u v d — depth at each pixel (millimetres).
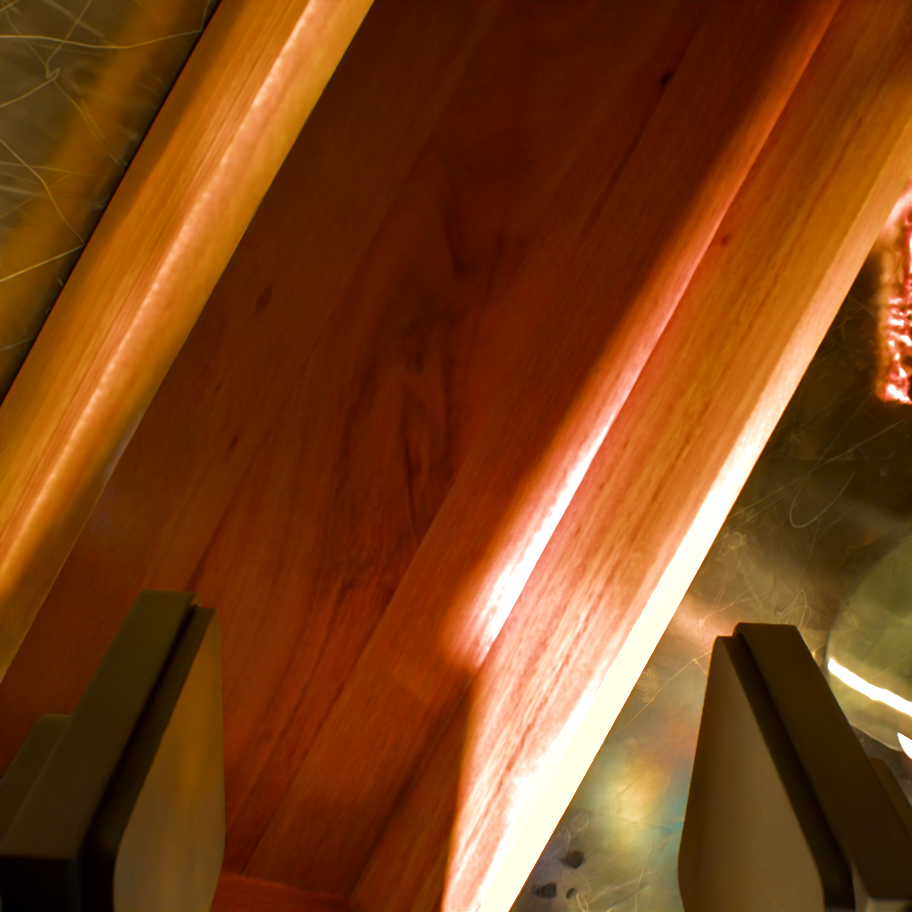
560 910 369
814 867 78
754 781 94
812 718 93
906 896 73
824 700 95
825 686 97
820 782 84
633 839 377
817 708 94
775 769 88
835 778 85
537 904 362
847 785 84
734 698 101
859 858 77
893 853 77
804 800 84
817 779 85
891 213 355
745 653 104
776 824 87
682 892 116
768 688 98
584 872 370
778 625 108
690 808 115
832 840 80
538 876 359
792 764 89
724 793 103
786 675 99
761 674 100
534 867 357
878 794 83
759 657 101
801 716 93
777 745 91
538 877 359
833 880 76
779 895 85
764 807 90
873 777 85
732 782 100
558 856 361
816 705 94
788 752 90
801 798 85
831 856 79
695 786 114
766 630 106
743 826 96
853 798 83
